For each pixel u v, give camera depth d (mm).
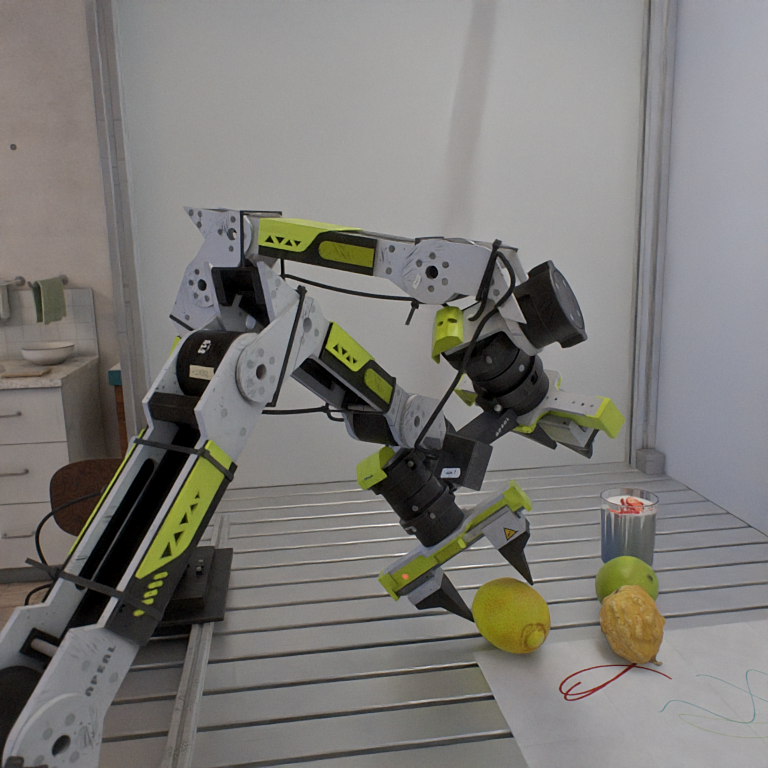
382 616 862
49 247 3190
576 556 1004
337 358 617
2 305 3132
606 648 782
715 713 674
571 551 1020
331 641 811
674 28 1216
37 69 3048
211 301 732
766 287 1026
